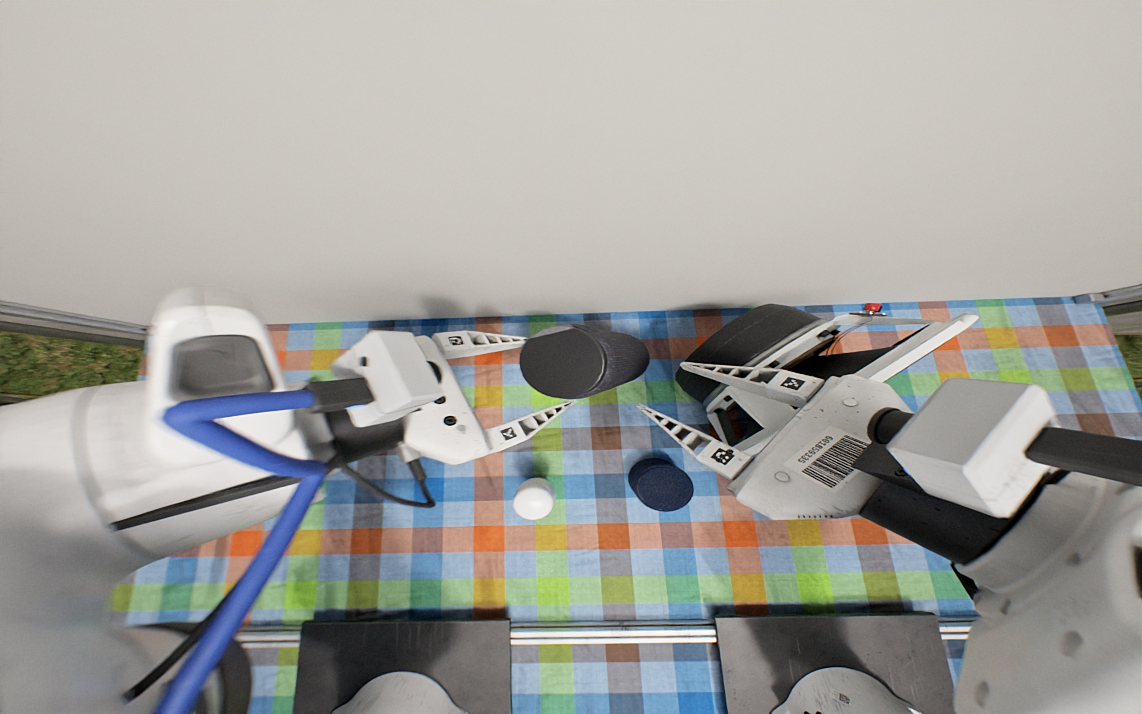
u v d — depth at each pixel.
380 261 0.316
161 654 0.095
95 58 0.128
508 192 0.217
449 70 0.136
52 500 0.081
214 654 0.082
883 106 0.160
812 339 0.322
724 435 0.427
